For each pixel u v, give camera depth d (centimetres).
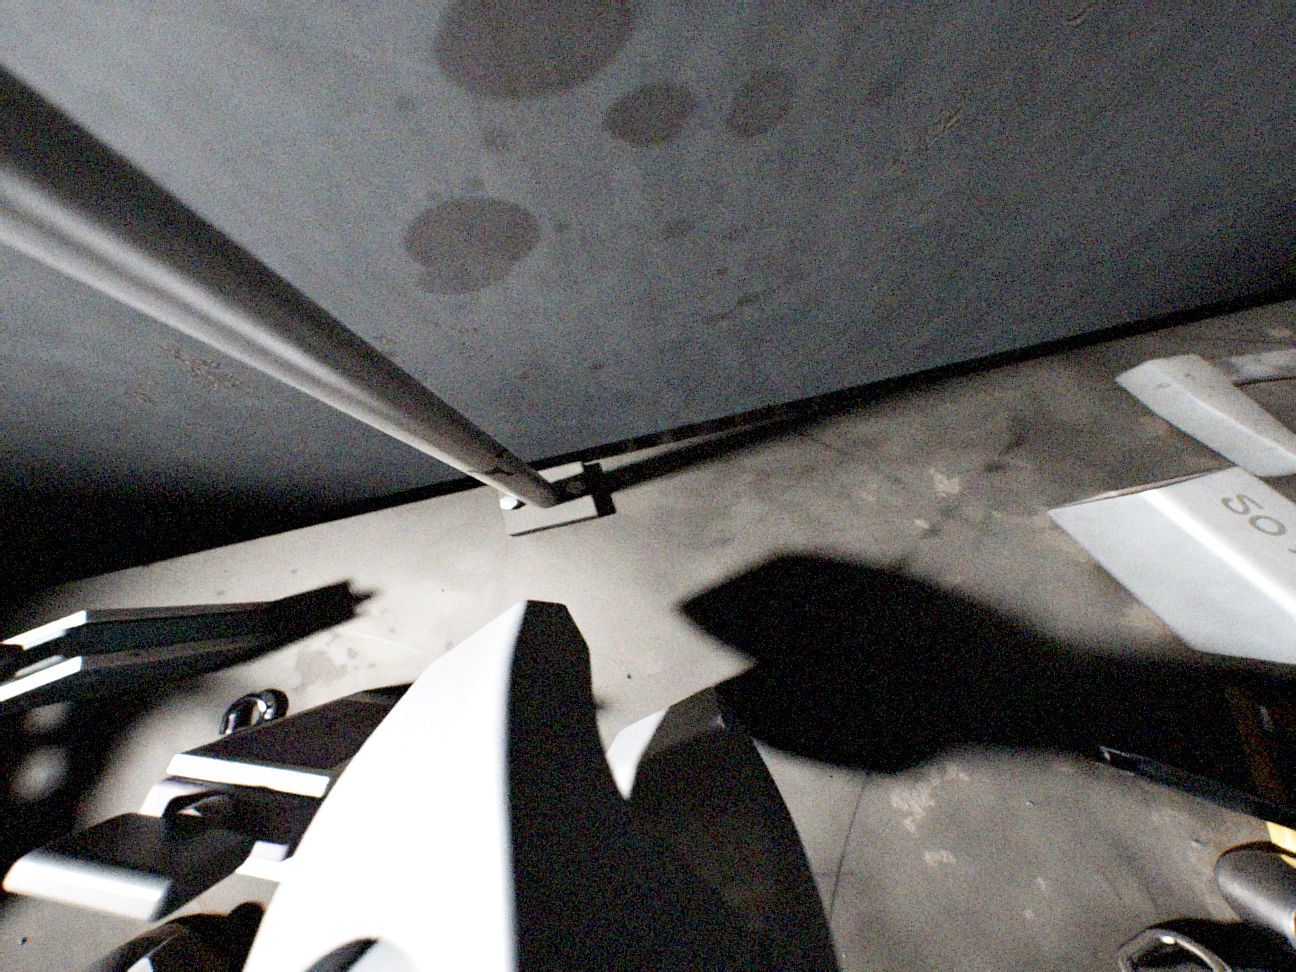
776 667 17.8
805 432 23.2
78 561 36.2
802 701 17.0
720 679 17.8
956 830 14.6
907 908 13.8
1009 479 20.4
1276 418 20.1
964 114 13.7
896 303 24.2
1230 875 12.9
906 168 15.3
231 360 17.3
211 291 5.7
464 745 5.7
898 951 13.4
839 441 22.6
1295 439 17.4
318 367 7.6
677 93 11.3
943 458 21.3
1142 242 23.6
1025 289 25.9
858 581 19.0
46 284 12.6
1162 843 13.8
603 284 17.7
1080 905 13.3
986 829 14.5
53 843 9.5
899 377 54.0
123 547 35.3
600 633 19.4
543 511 21.7
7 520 26.4
